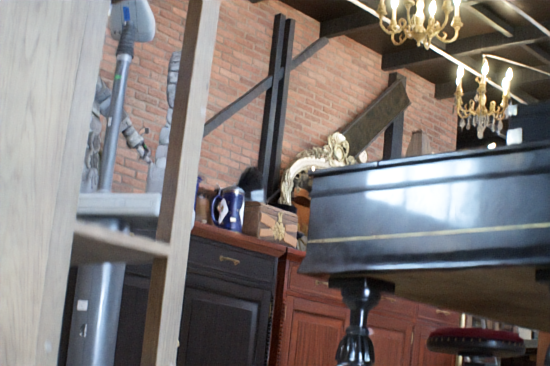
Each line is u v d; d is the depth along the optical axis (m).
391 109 6.199
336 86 5.980
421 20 4.551
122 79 3.520
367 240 2.803
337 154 5.660
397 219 2.745
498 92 6.787
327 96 5.907
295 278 4.683
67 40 1.339
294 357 4.633
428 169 2.711
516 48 5.960
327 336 4.817
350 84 6.084
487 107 7.132
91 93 1.410
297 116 5.690
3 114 1.252
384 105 6.148
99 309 3.309
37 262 1.272
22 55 1.282
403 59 6.205
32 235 1.270
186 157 1.536
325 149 5.587
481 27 5.711
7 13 1.268
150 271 4.037
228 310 4.344
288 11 5.720
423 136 3.225
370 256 2.776
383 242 2.760
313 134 5.783
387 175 2.810
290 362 4.615
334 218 2.913
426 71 6.547
